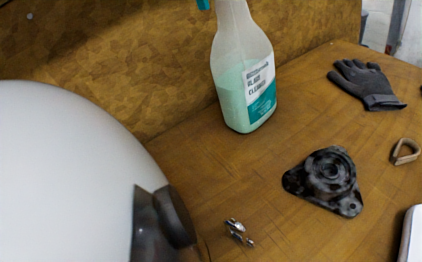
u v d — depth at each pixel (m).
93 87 0.285
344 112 0.317
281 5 0.388
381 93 0.303
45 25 0.200
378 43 1.918
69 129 0.078
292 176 0.253
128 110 0.339
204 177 0.297
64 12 0.207
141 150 0.131
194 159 0.327
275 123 0.340
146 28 0.283
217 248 0.218
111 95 0.308
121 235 0.067
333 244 0.185
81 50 0.247
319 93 0.369
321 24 0.488
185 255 0.102
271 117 0.353
